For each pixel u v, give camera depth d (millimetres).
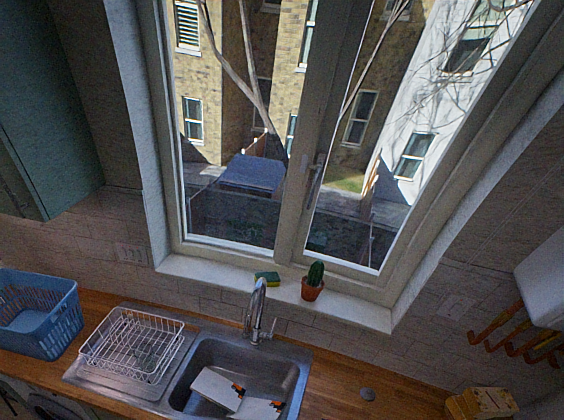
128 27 653
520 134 594
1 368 1092
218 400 1161
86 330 1209
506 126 623
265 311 1158
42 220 727
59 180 724
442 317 890
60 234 1114
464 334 908
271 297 1070
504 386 1018
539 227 639
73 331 1154
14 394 1440
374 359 1165
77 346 1161
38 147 652
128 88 685
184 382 1157
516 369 942
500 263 713
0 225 1182
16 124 603
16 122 603
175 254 1197
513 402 930
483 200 626
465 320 867
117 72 655
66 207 773
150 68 720
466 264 733
